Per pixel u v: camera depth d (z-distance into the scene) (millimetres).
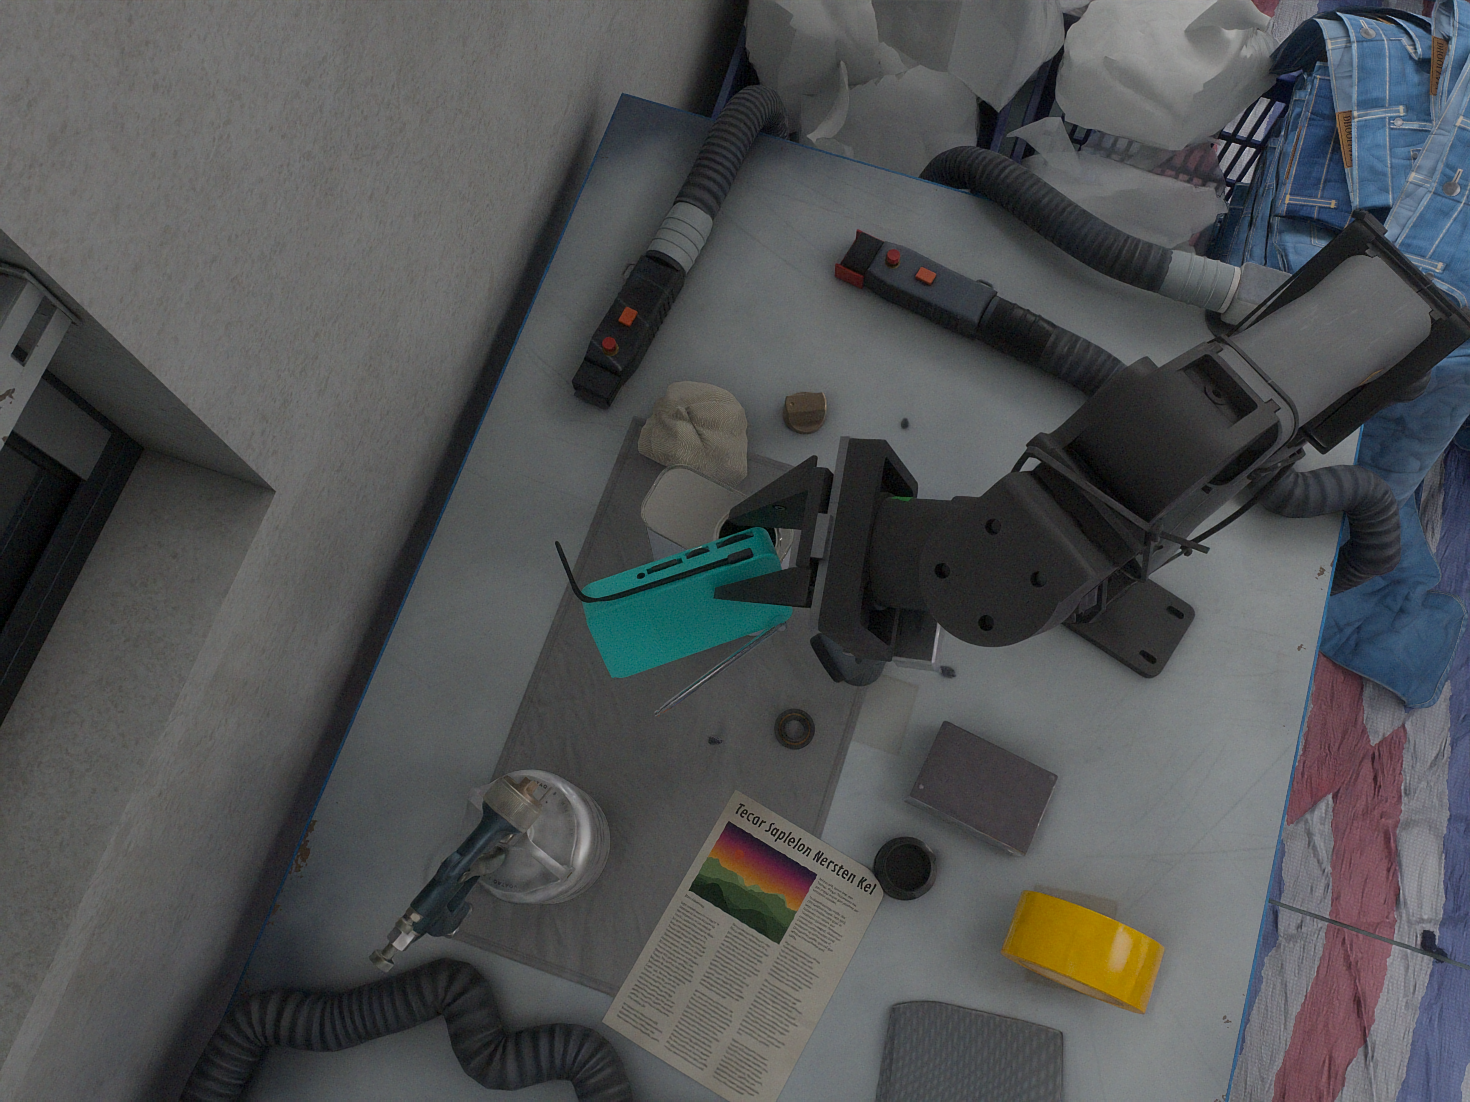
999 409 1136
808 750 1041
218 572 840
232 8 645
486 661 1064
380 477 1026
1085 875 1012
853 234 1190
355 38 773
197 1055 1032
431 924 785
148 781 811
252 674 910
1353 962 1714
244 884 1016
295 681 988
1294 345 603
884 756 1041
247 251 729
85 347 672
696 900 1004
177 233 659
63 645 824
